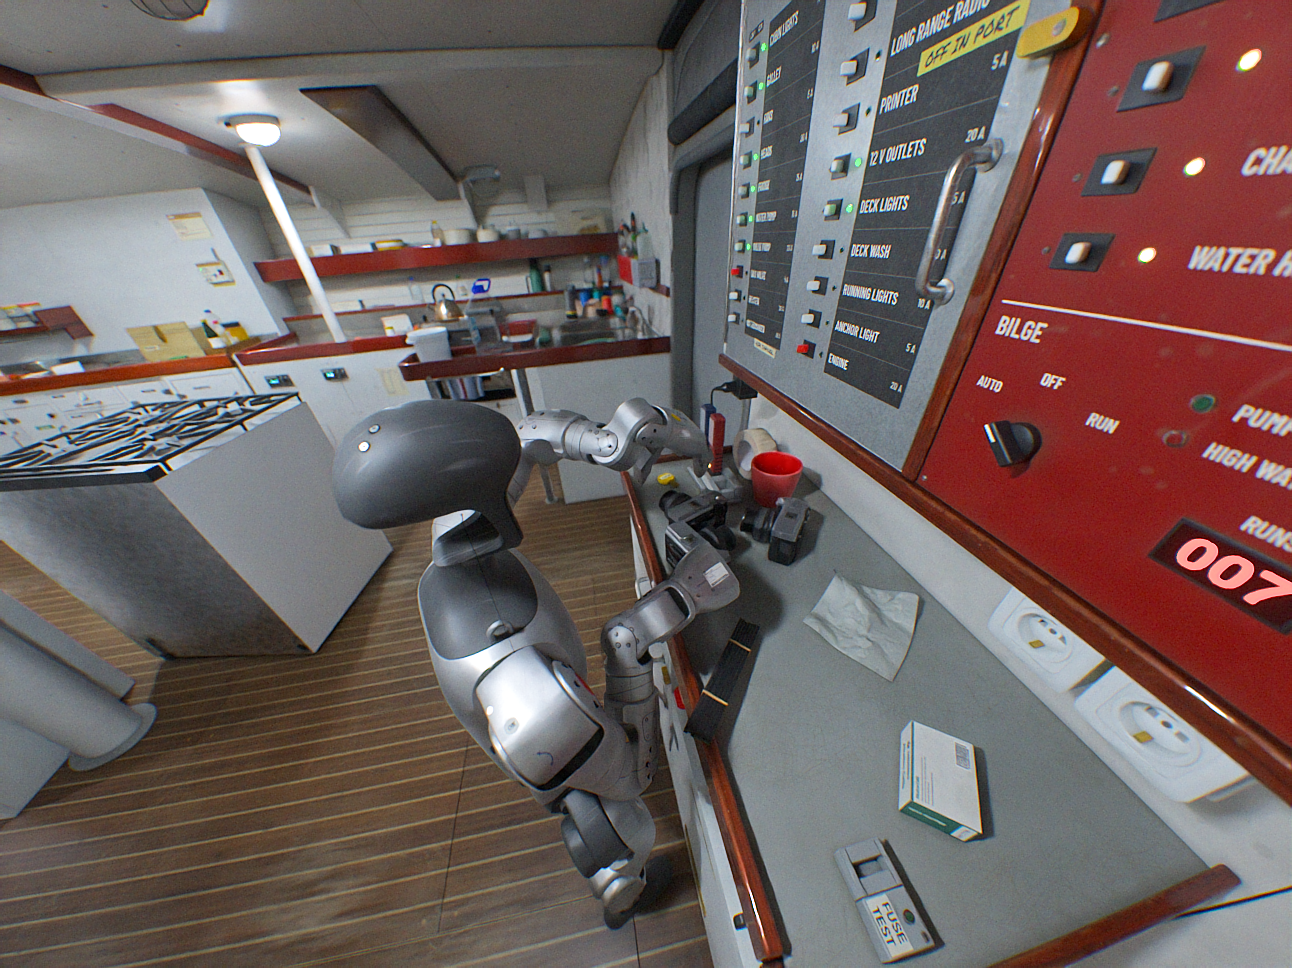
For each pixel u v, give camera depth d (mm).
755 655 555
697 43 1191
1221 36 176
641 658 487
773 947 308
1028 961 288
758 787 421
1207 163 189
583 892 981
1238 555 200
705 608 471
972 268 322
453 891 994
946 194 301
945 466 379
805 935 325
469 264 3175
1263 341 182
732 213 735
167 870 1044
